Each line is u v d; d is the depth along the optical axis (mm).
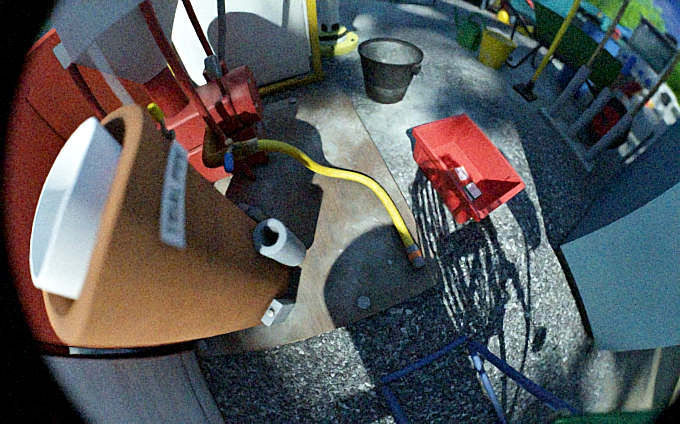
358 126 731
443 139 716
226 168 323
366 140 702
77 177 53
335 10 878
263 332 407
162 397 153
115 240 72
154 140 131
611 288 318
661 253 164
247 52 669
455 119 646
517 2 1795
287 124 722
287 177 617
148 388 140
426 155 618
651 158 330
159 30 166
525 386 198
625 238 282
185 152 182
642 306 194
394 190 619
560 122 896
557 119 905
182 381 239
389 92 771
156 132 141
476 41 1184
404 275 506
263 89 826
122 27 106
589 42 560
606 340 294
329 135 704
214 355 349
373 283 492
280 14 595
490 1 2572
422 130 611
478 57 1188
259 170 623
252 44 650
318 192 600
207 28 489
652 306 158
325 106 775
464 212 549
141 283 93
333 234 545
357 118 751
